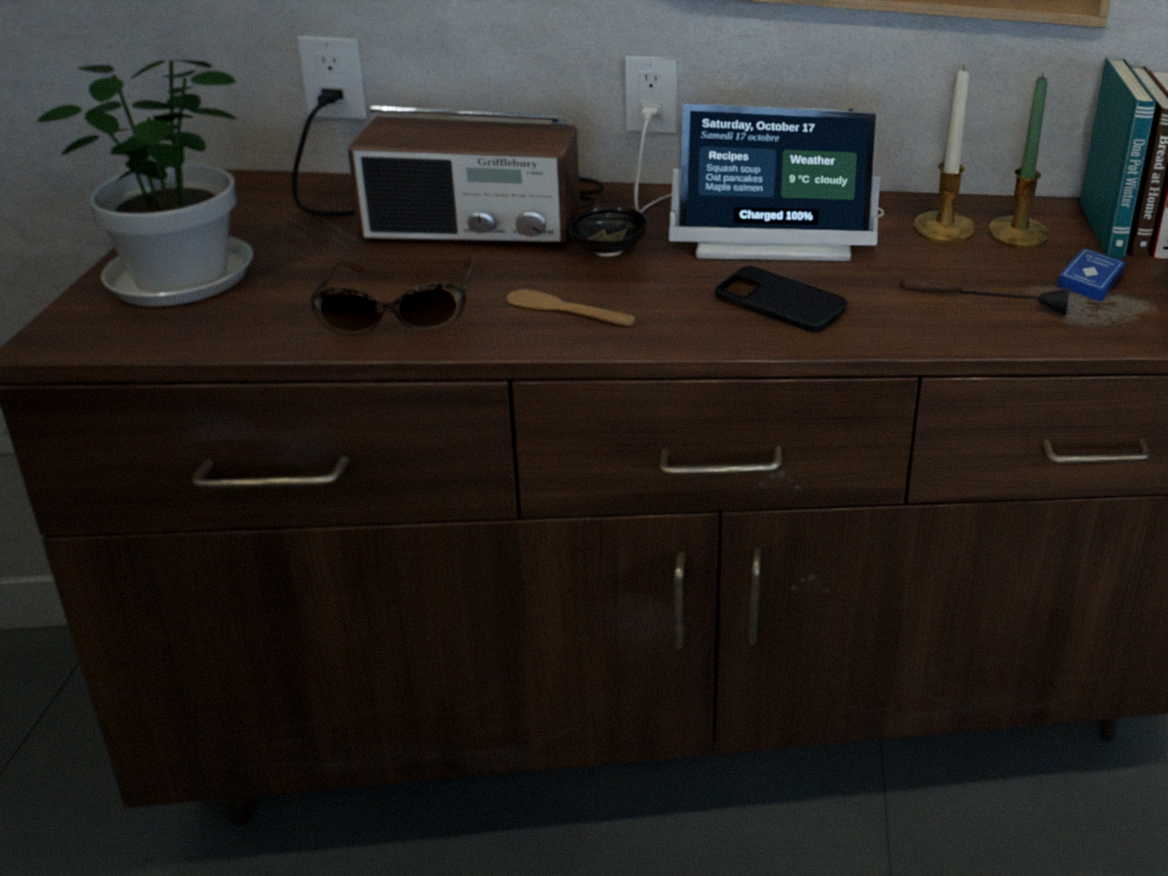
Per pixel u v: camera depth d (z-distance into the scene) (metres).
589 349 1.192
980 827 1.586
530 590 1.289
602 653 1.355
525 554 1.265
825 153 1.426
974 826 1.586
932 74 1.584
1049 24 1.588
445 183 1.303
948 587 1.428
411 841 1.458
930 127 1.620
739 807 1.563
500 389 1.166
